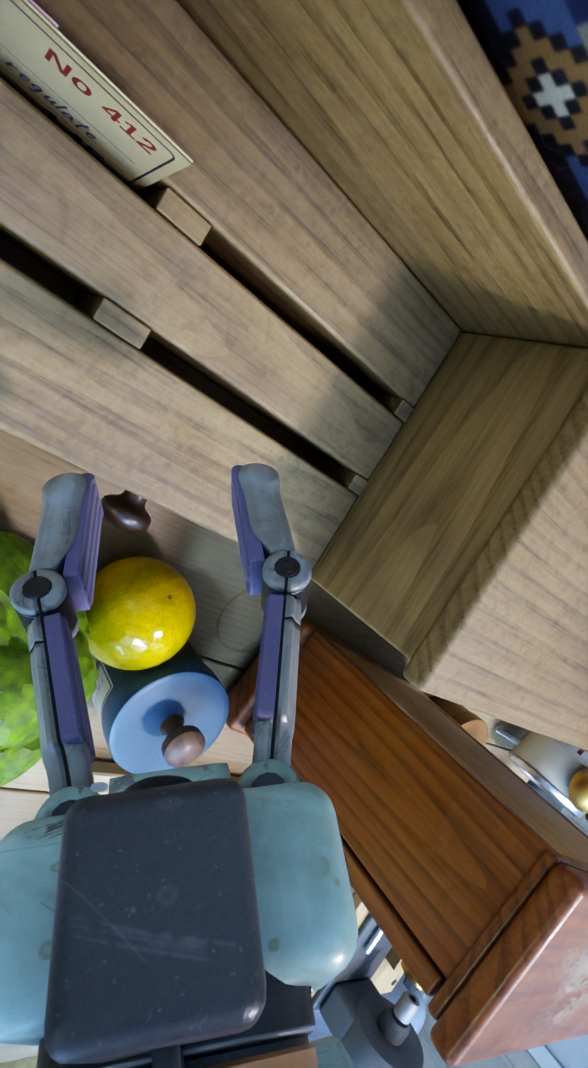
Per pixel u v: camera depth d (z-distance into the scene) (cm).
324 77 16.2
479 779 31.1
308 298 22.0
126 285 18.7
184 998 6.0
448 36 13.3
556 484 20.1
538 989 26.6
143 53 16.6
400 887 30.1
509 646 22.5
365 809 33.4
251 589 14.9
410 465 25.7
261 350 21.9
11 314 17.4
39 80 15.6
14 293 17.2
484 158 15.6
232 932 6.4
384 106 15.9
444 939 27.7
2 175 16.0
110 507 29.1
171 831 7.0
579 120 15.6
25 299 17.4
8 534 26.4
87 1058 5.8
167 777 7.8
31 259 20.2
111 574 32.4
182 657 36.9
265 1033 7.5
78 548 13.9
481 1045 25.4
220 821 7.2
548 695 25.8
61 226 17.2
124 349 19.4
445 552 22.6
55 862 8.6
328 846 9.1
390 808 32.5
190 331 20.3
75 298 21.4
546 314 21.2
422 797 31.7
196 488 22.7
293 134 19.6
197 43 17.1
